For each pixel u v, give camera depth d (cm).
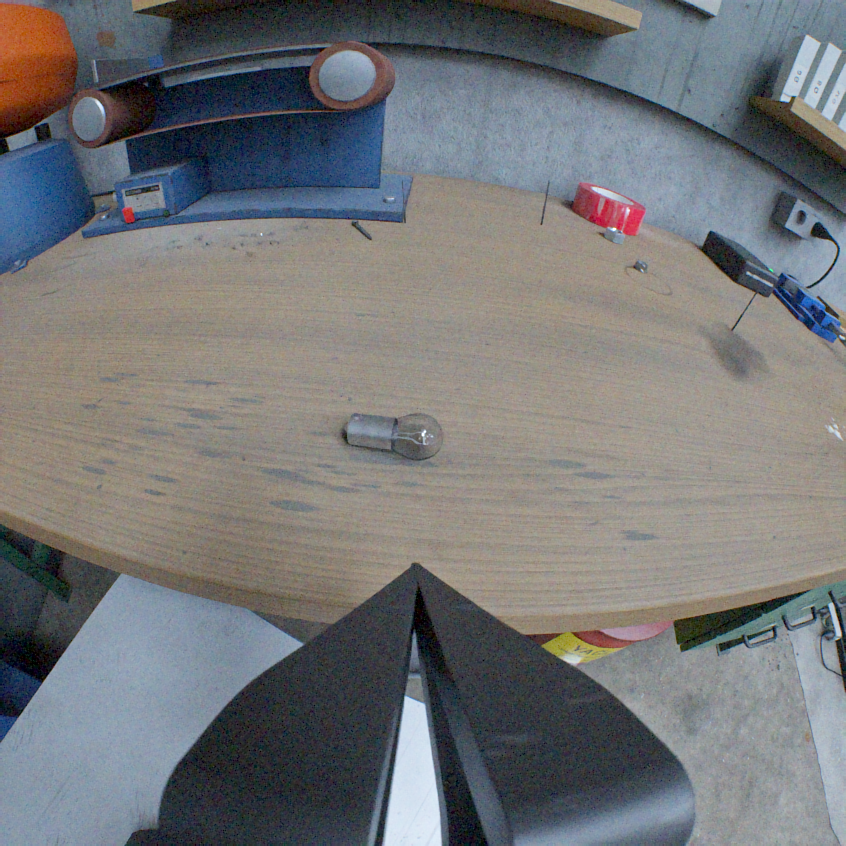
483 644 5.4
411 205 46.2
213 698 19.7
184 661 21.0
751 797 52.4
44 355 22.4
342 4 35.7
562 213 53.5
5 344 23.1
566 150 55.4
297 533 16.2
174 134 38.1
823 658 77.4
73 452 17.1
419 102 51.6
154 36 35.1
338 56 26.2
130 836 11.2
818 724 62.0
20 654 61.9
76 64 28.6
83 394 20.1
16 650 60.9
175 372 22.1
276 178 45.0
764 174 47.8
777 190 49.2
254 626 23.8
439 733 5.7
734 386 27.6
